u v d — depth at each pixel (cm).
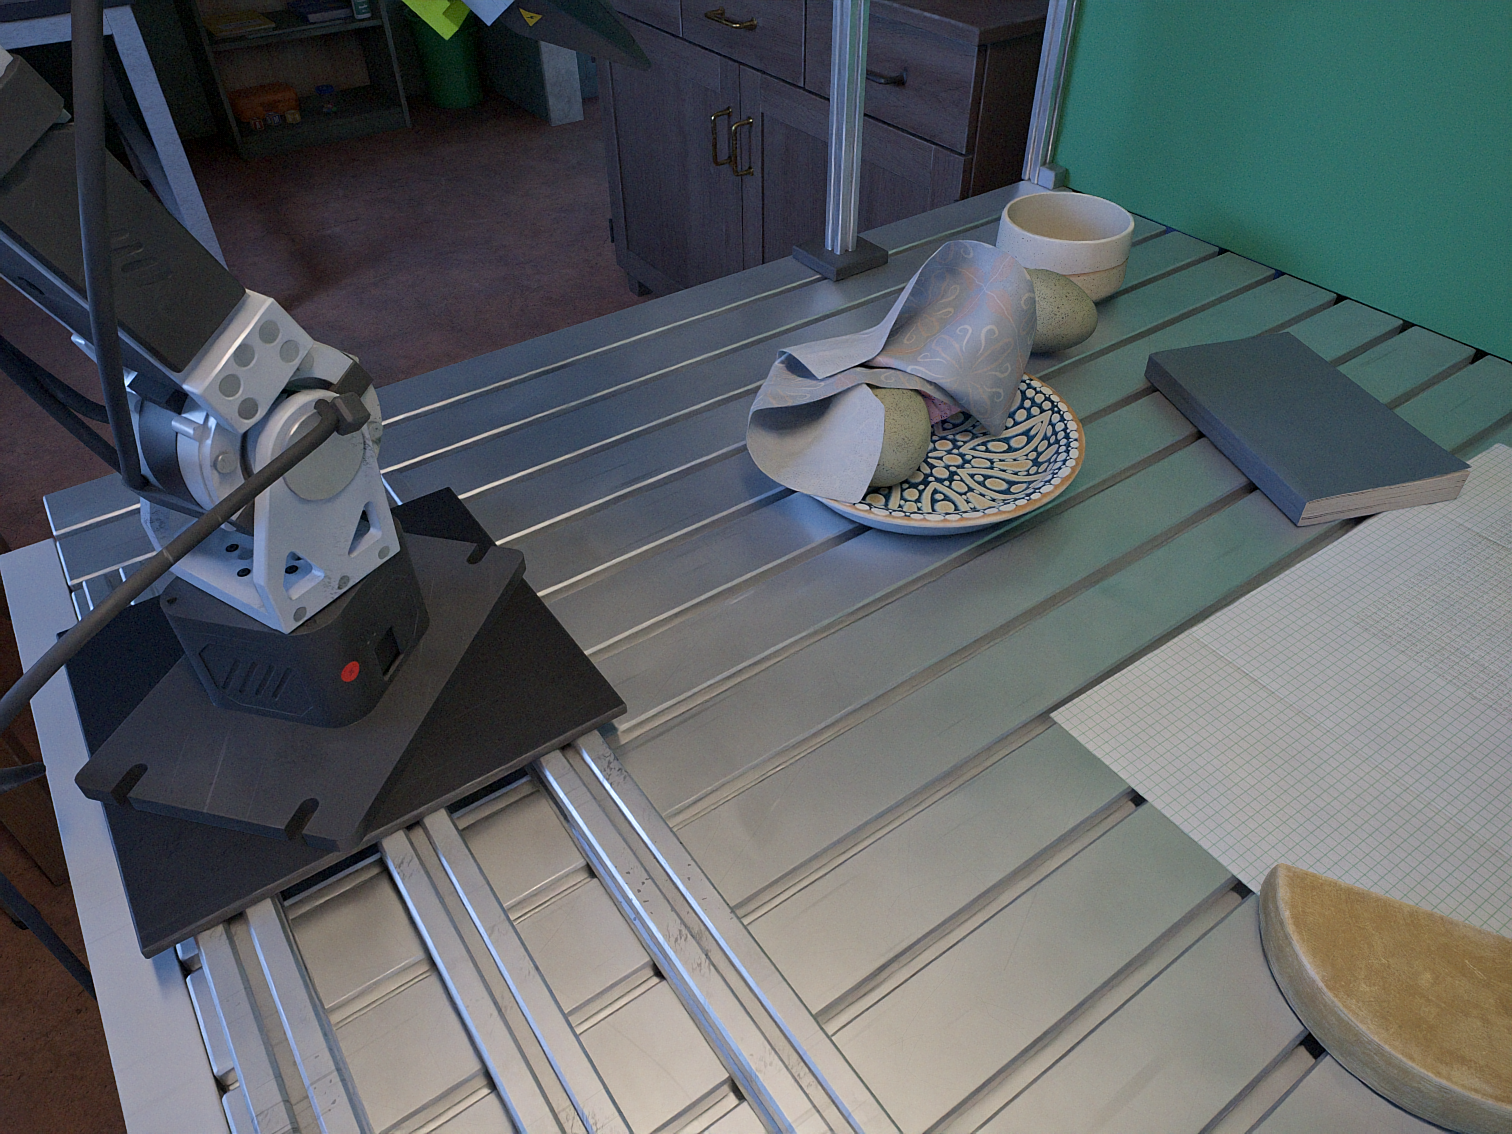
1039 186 101.2
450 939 38.5
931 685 51.8
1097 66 93.1
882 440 59.2
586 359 77.8
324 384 39.8
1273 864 43.8
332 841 40.2
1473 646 53.3
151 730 44.4
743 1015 36.2
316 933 42.0
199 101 353.1
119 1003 40.2
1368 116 76.2
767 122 184.1
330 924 42.3
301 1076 35.3
